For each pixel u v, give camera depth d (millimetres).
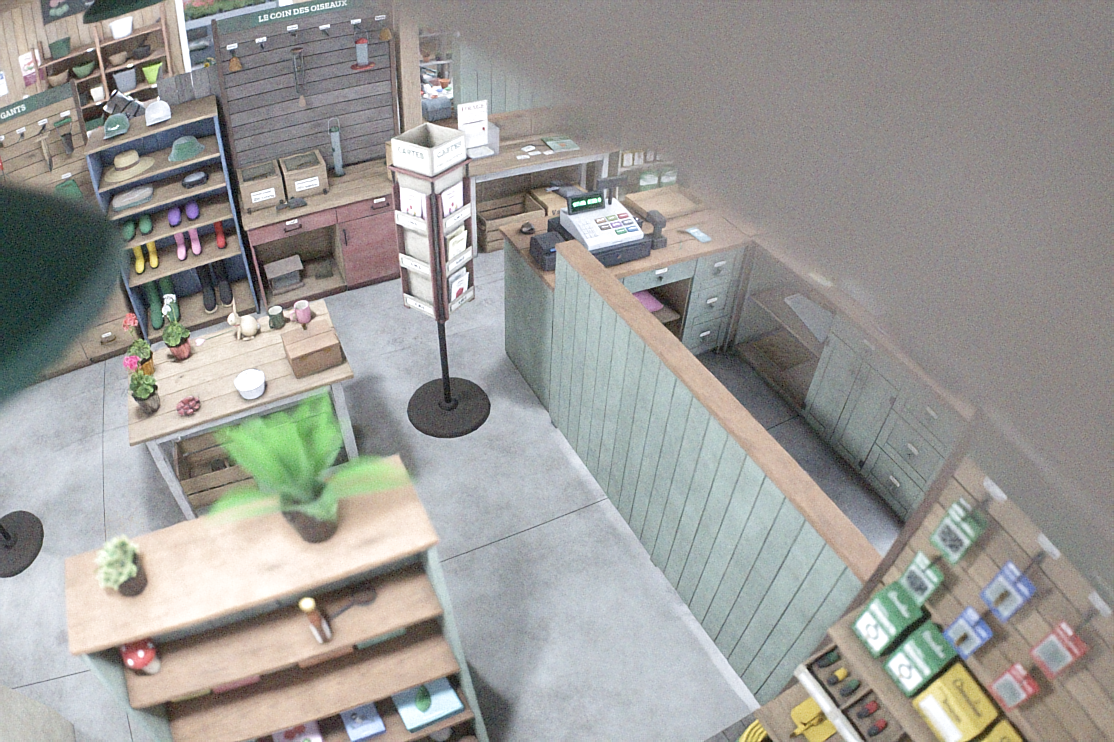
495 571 3223
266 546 1639
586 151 129
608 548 3349
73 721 2302
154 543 1602
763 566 2375
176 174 4100
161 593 1489
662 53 98
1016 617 1308
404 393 4127
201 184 3954
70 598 1425
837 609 2028
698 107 95
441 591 1811
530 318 3870
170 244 4383
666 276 3769
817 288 85
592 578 3213
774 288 93
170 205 4210
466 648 2898
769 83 80
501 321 4692
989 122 54
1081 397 53
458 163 2999
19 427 3669
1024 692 1197
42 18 5448
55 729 2088
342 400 3265
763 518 2303
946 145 60
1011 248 57
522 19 135
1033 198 52
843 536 1991
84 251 488
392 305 4791
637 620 3041
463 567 3230
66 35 5770
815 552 2075
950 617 1522
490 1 146
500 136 5320
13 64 5559
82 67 5815
